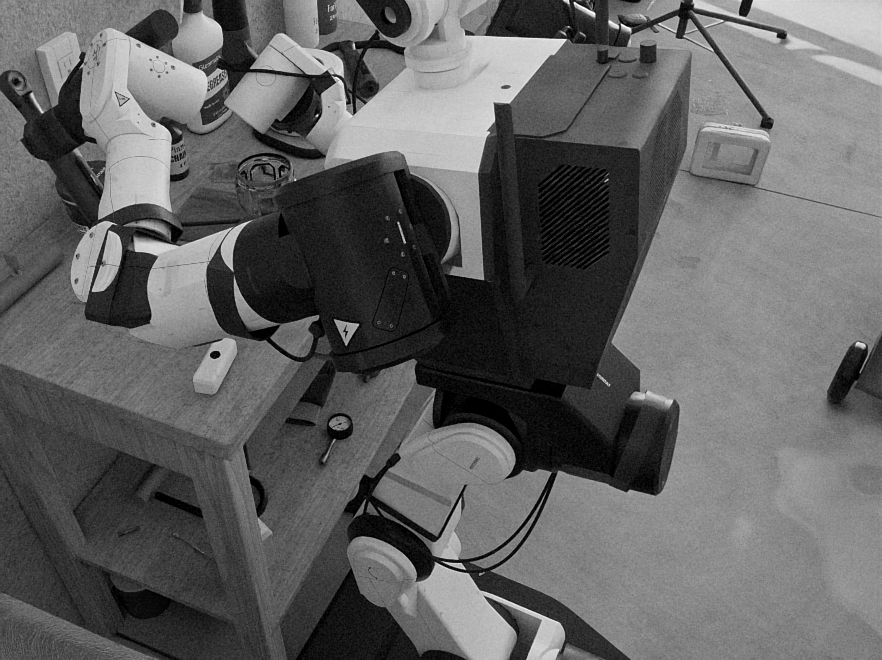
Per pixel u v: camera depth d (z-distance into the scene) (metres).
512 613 1.485
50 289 1.203
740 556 1.949
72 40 1.248
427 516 1.151
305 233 0.595
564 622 1.631
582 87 0.711
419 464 1.012
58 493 1.433
